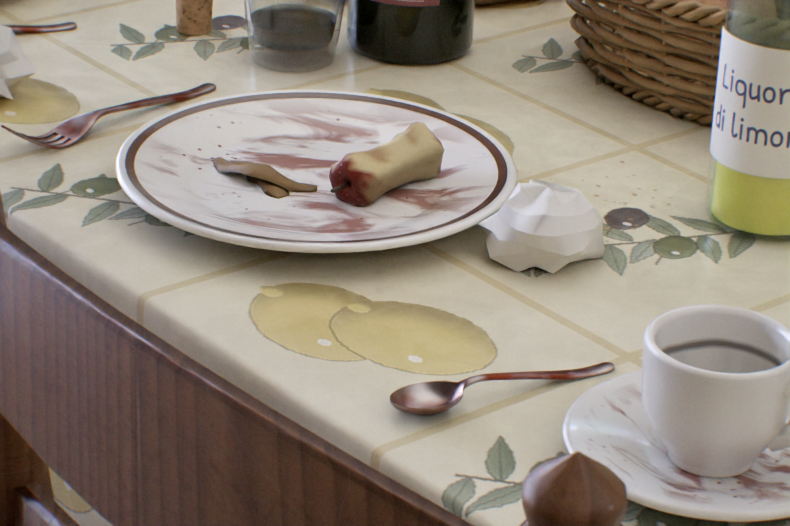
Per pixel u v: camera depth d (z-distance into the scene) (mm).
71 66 1307
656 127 1259
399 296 1061
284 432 716
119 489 794
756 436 893
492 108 1275
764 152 1107
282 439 713
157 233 1112
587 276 1088
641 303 1064
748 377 878
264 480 725
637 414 948
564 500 627
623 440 929
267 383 985
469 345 1020
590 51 1314
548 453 937
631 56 1272
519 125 1254
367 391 978
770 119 1099
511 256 1087
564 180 1188
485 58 1345
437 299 1060
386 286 1070
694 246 1122
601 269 1095
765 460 927
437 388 971
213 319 1033
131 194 1110
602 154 1222
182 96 1265
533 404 974
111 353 775
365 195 1126
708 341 935
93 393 793
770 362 925
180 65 1315
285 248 1064
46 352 818
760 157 1108
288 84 1295
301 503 715
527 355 1014
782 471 916
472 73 1322
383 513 691
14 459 920
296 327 1029
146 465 775
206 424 740
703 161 1219
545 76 1323
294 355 1005
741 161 1114
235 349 1008
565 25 1402
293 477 714
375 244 1069
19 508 924
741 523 895
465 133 1199
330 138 1208
